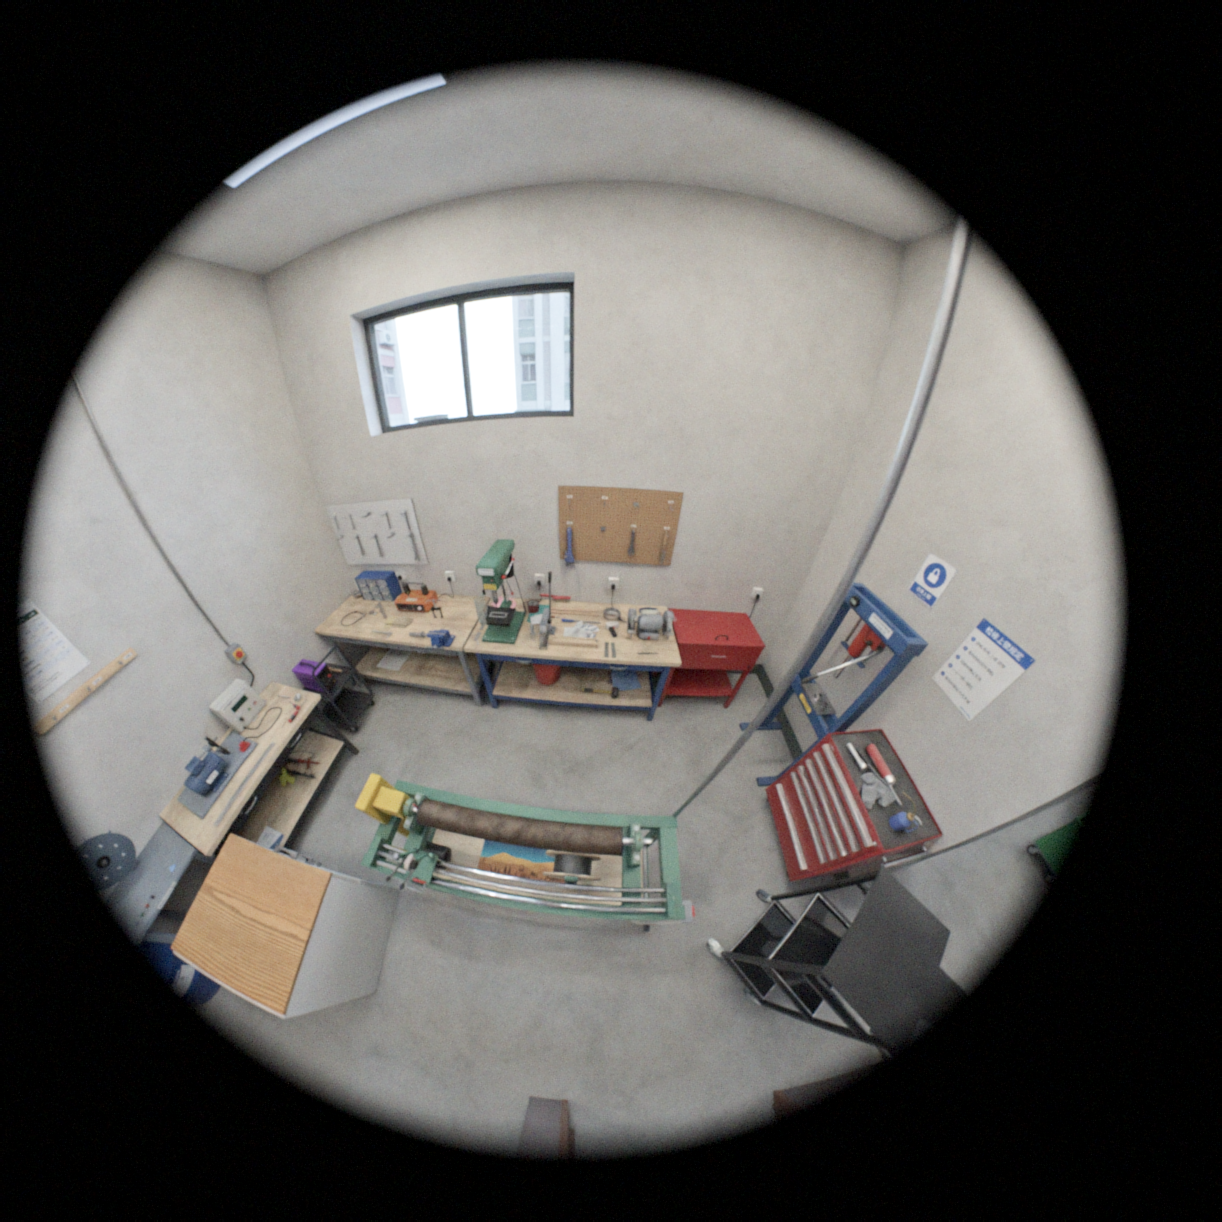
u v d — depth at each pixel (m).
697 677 2.686
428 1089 0.543
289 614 1.968
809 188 0.620
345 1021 0.716
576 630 2.227
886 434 1.256
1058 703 0.436
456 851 1.492
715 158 0.607
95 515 0.608
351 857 1.484
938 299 0.672
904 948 0.446
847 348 1.172
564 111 0.453
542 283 1.310
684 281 1.148
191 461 1.049
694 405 1.584
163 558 0.984
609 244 1.065
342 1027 0.687
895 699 1.240
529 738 2.411
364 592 2.566
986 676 0.738
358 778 1.977
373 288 1.205
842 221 0.735
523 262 1.152
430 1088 0.548
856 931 0.543
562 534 2.208
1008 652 0.651
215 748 1.253
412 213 0.936
